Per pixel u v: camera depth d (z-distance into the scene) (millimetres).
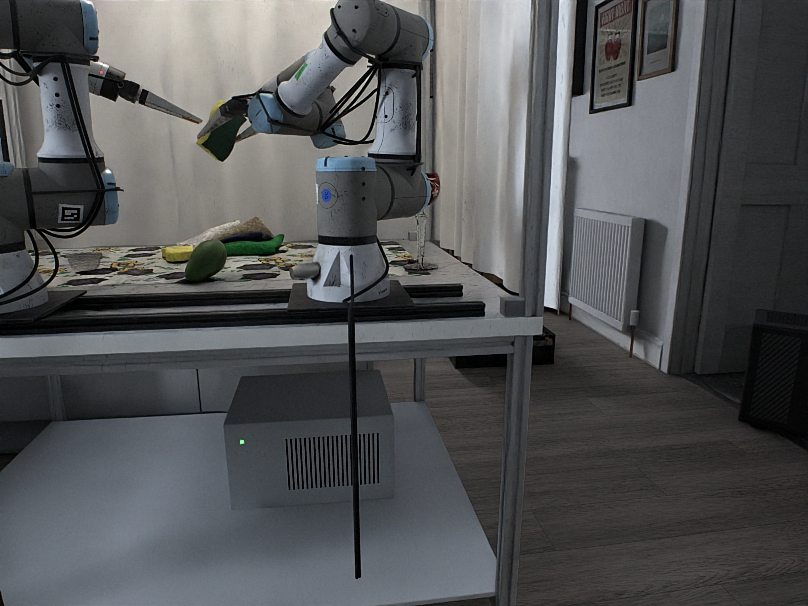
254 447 1183
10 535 1107
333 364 1902
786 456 1853
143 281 1077
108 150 1541
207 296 883
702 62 2306
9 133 1446
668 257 2614
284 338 770
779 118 2372
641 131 2797
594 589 1273
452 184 1455
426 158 1627
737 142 2356
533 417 2183
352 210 786
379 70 822
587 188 3417
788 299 2575
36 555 1050
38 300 780
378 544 1101
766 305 2581
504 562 925
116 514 1188
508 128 1022
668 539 1444
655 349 2713
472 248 1267
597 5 3144
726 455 1870
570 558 1380
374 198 808
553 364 2776
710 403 2295
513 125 949
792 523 1493
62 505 1216
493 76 1069
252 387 1363
